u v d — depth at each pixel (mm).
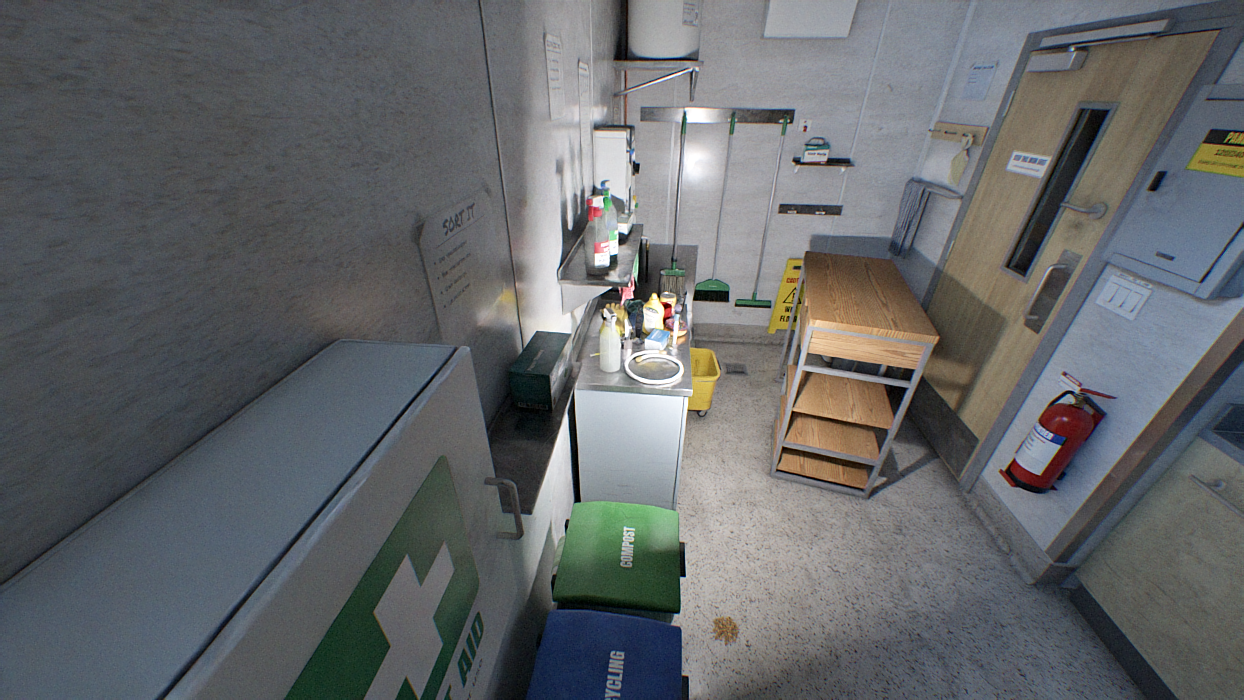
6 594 230
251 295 371
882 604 1847
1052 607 1844
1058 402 1864
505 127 916
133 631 215
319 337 448
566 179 1494
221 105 337
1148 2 1601
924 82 2752
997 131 2288
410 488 361
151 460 304
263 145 374
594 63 1884
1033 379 1980
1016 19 2220
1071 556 1814
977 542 2109
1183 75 1468
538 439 928
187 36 311
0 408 232
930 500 2326
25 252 238
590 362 1765
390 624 343
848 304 2074
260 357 383
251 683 223
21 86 233
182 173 313
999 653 1689
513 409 1014
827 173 3070
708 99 2910
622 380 1657
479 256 817
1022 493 2017
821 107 2873
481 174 813
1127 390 1594
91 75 261
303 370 416
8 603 226
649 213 3327
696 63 2404
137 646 209
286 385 395
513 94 951
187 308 321
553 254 1378
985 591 1901
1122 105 1661
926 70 2720
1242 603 1328
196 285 327
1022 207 2100
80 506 268
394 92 545
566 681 1041
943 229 2703
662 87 2900
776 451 2360
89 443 270
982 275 2336
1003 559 2033
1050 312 1915
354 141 481
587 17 1681
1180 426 1455
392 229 557
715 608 1826
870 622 1784
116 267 278
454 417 432
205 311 334
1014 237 2133
